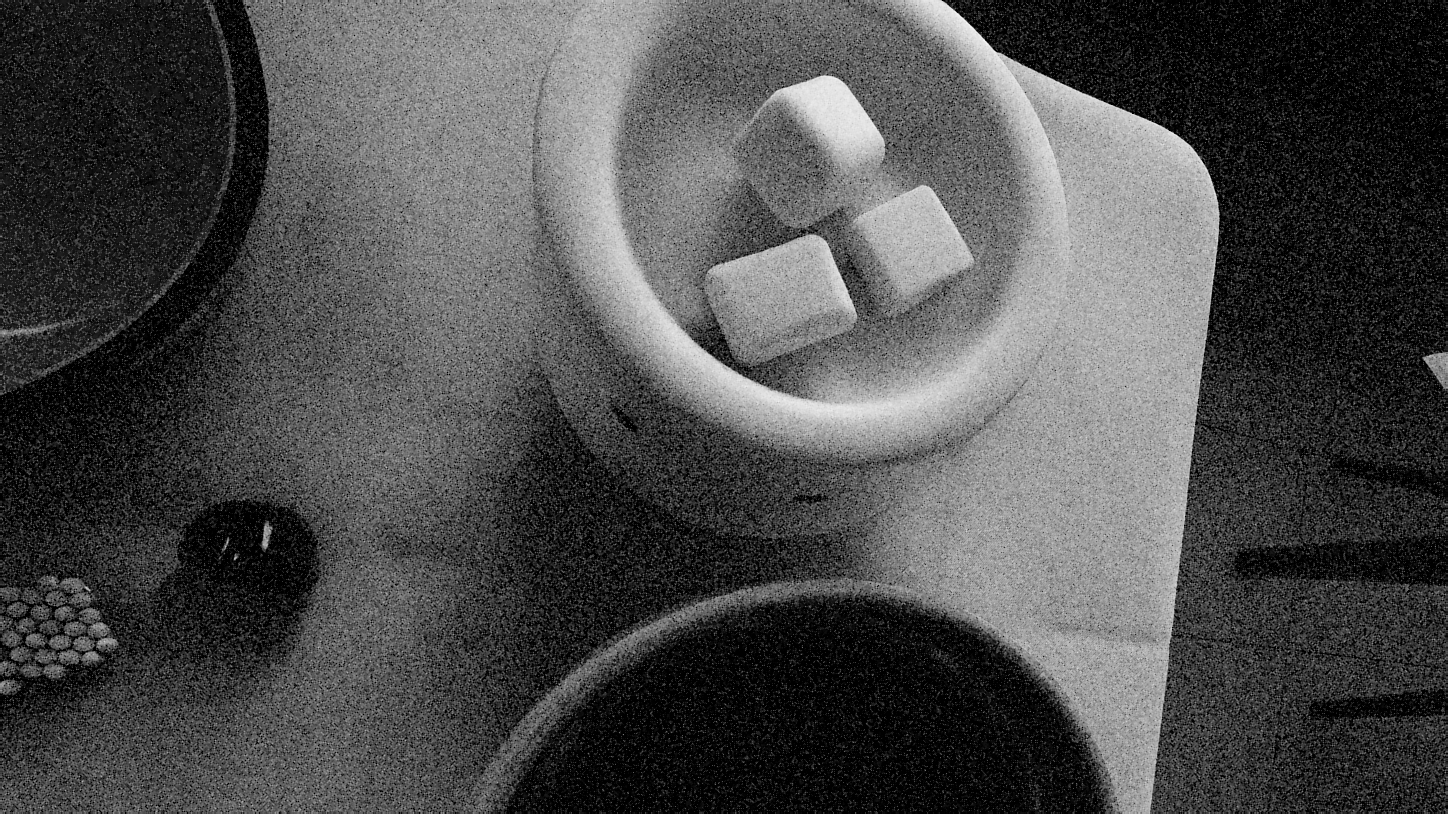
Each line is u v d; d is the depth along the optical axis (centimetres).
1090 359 33.1
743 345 14.7
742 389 14.4
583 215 13.3
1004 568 31.7
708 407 14.2
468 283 24.2
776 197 14.9
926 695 23.6
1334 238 137.6
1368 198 140.7
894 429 15.5
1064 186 32.5
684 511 21.2
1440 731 150.3
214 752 22.0
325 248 22.8
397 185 23.5
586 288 13.4
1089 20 117.3
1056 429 32.5
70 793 20.9
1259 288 131.0
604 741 20.2
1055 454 32.5
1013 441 31.8
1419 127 116.0
